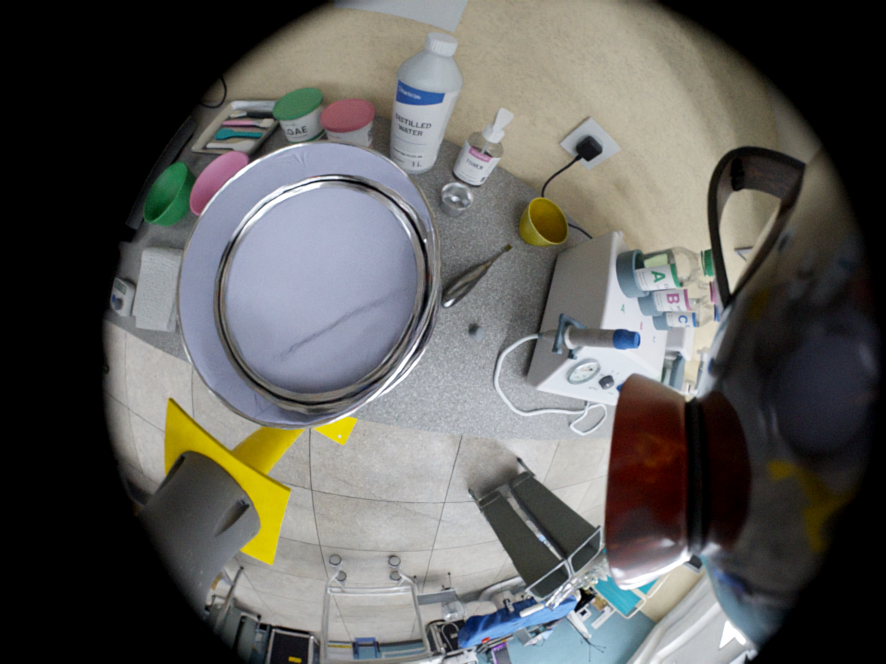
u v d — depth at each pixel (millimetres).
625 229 406
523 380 413
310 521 838
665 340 404
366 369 180
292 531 755
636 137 171
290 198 111
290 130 105
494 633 1089
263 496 184
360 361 177
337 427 937
